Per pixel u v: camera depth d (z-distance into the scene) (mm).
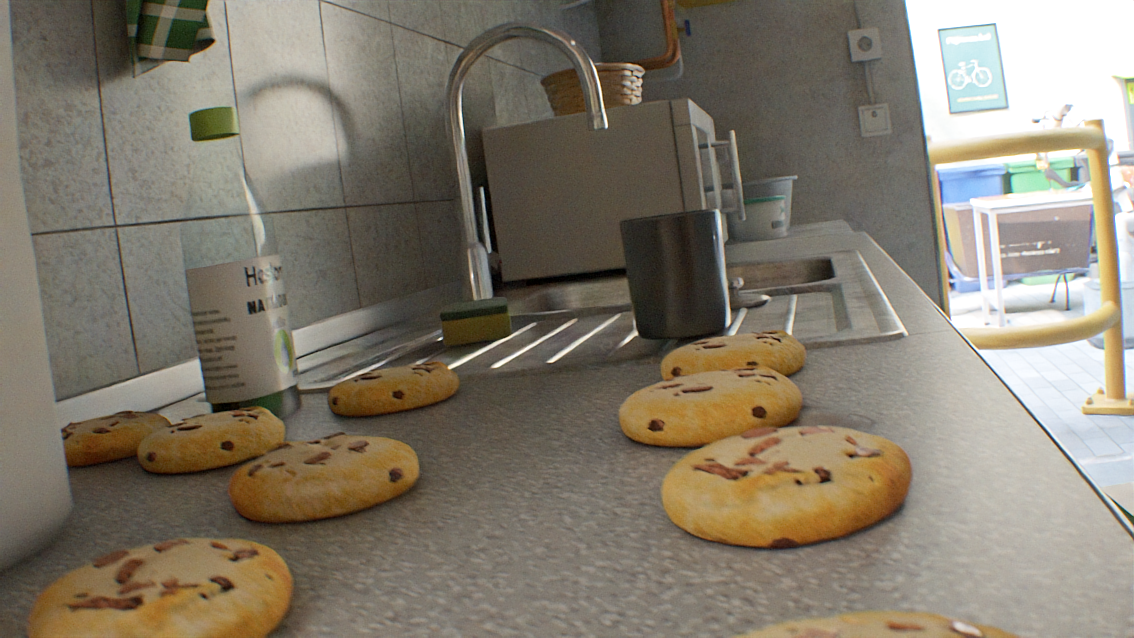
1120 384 3122
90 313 676
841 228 1979
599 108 1171
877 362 525
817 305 835
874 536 271
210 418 516
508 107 1724
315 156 1035
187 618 235
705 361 520
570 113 1505
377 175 1182
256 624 247
